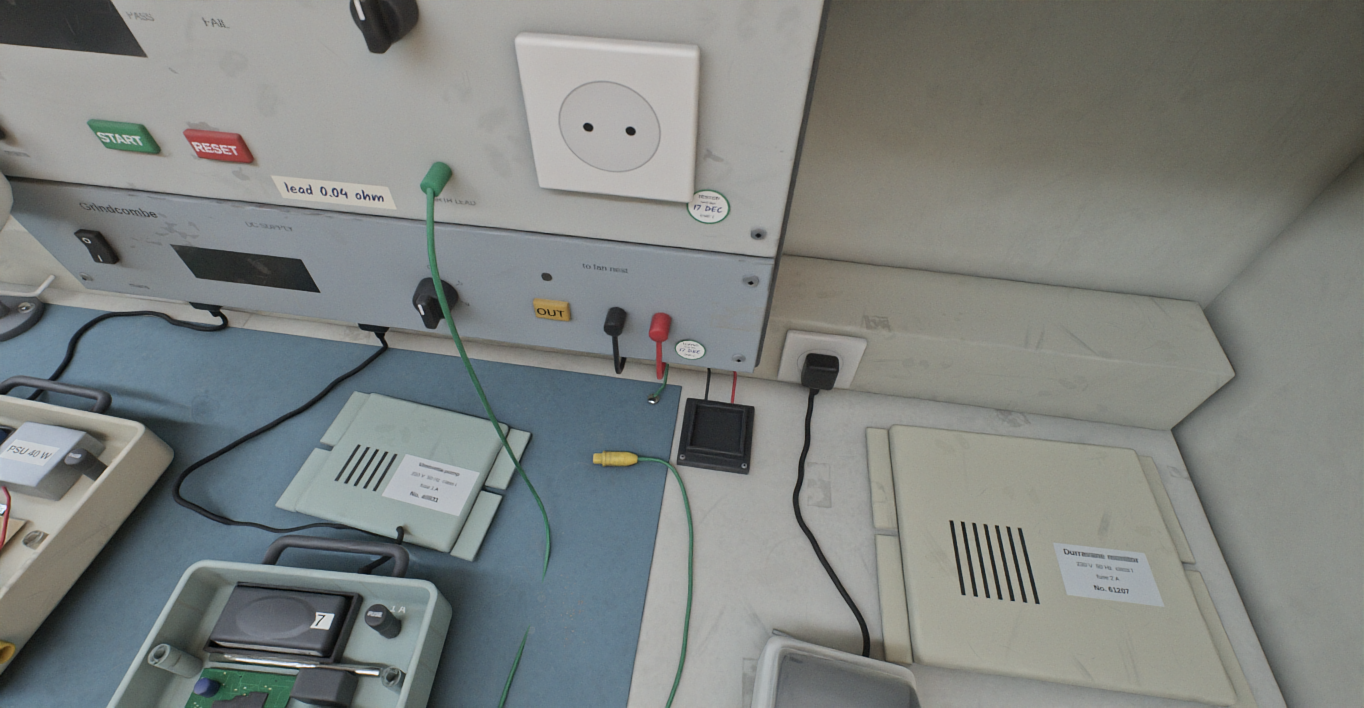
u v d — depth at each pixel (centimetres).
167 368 77.4
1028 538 61.9
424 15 29.1
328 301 47.2
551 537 64.2
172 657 50.4
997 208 65.6
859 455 70.4
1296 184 58.6
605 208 36.3
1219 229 63.3
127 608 59.6
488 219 38.3
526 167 34.9
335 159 36.6
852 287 71.2
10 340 80.2
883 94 58.3
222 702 51.3
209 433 71.6
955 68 55.4
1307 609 55.3
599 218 36.9
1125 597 58.3
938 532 62.3
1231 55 51.2
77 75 34.8
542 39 28.4
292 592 55.2
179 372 77.0
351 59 31.4
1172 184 60.4
